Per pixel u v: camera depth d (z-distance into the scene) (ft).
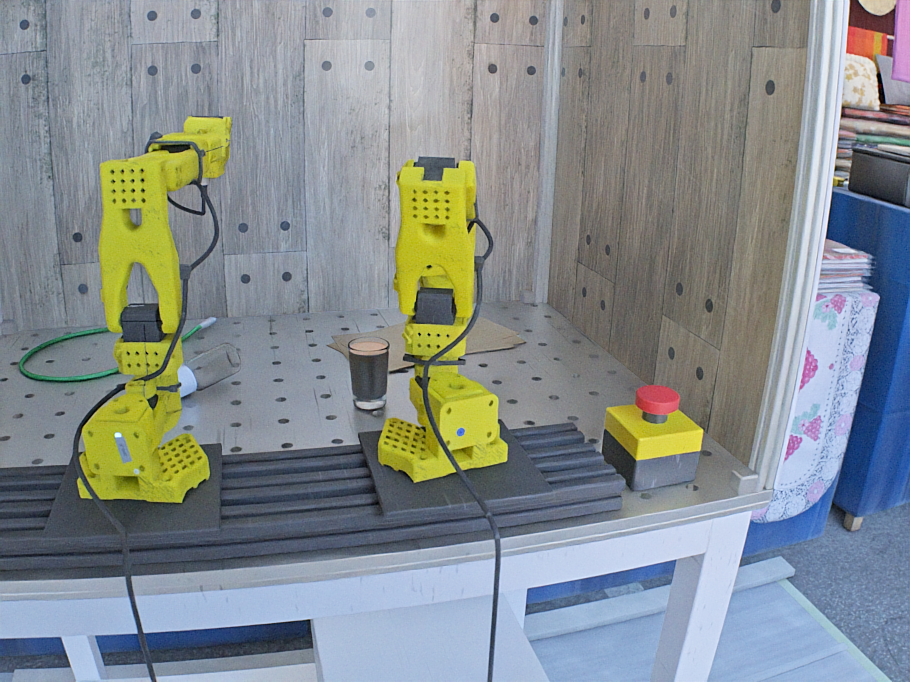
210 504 1.796
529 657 3.314
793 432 5.947
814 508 6.372
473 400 1.922
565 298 3.662
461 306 2.101
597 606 5.680
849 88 13.233
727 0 2.201
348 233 3.554
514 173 3.688
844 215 6.599
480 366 3.087
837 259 5.716
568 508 2.008
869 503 6.570
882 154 6.295
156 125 3.140
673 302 2.698
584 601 5.852
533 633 5.374
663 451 2.140
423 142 3.514
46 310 3.243
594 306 3.351
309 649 5.096
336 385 2.821
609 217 3.151
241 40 3.129
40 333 3.205
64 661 4.741
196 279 3.414
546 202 3.731
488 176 3.657
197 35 3.066
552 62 3.492
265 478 1.971
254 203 3.382
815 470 6.203
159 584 1.695
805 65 1.897
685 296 2.617
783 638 5.321
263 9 3.111
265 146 3.313
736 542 2.246
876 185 6.415
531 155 3.682
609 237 3.164
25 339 3.123
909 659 4.962
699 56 2.394
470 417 1.934
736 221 2.290
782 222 2.070
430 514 1.890
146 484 1.761
